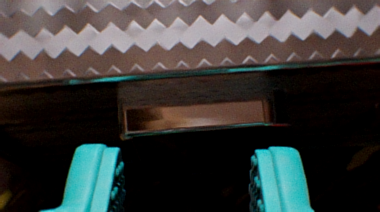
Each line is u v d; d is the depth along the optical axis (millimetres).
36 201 313
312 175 315
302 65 157
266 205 129
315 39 158
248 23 158
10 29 156
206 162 293
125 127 170
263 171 139
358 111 221
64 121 196
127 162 300
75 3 158
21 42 156
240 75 159
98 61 155
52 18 157
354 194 313
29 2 158
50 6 158
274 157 143
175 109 171
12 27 156
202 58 156
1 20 157
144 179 271
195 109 172
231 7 159
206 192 314
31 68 154
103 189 133
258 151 147
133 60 155
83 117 193
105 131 218
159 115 171
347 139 286
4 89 154
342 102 203
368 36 158
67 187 135
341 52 157
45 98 166
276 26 158
